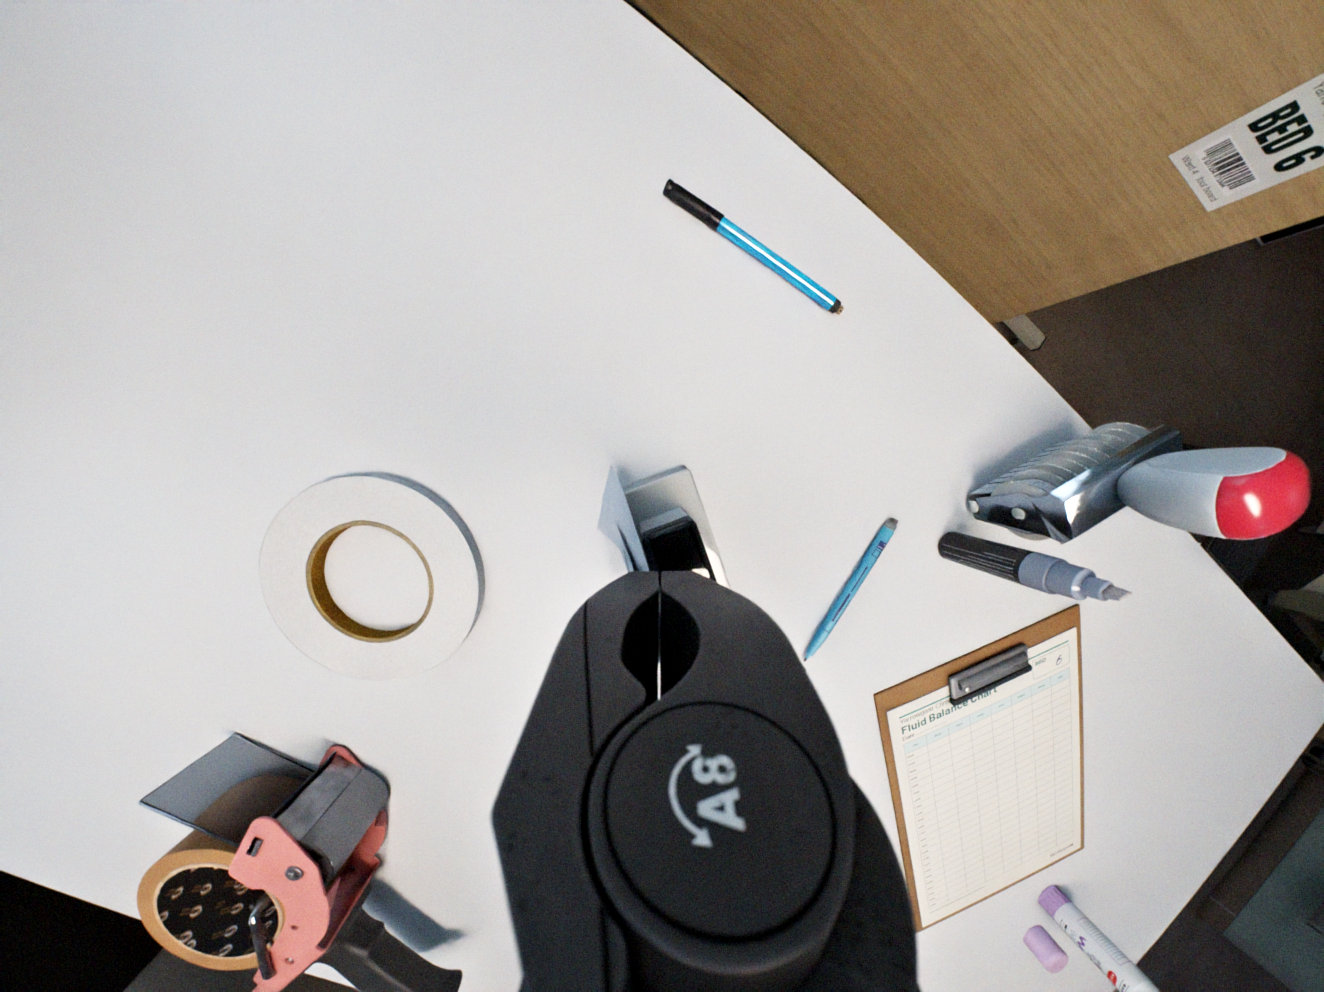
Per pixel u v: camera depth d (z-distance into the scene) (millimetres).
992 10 263
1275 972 1534
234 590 228
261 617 233
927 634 305
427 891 280
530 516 247
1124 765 371
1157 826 399
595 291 231
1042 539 242
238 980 1095
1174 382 1224
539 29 204
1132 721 361
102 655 222
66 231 186
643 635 122
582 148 217
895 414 271
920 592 297
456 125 206
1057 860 376
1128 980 307
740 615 108
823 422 264
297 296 209
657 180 226
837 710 304
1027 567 221
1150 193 300
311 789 223
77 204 185
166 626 225
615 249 229
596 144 218
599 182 221
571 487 248
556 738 67
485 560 247
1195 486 175
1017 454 290
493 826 52
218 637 231
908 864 343
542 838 51
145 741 234
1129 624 338
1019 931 392
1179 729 376
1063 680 331
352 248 209
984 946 387
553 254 225
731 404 253
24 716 220
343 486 217
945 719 317
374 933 243
